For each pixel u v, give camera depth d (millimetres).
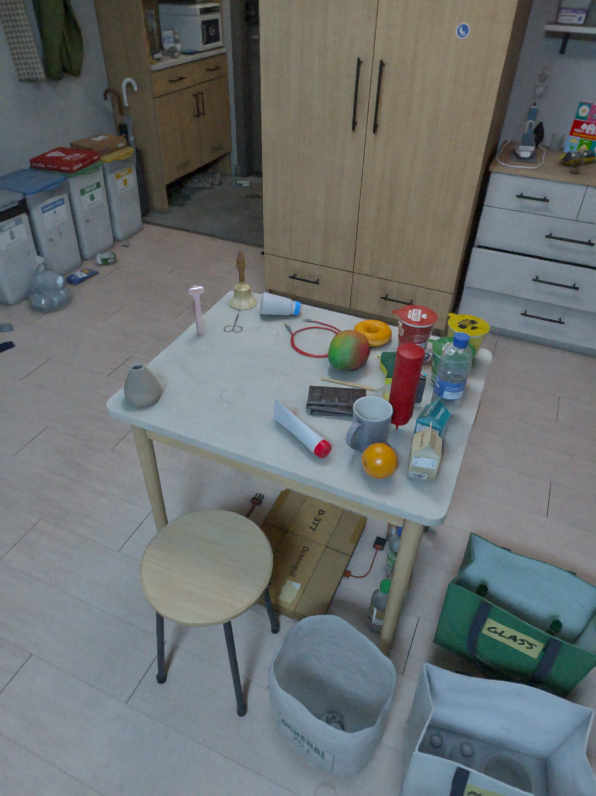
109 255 3326
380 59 2170
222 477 2047
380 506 1053
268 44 2304
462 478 2070
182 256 3464
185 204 4170
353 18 2126
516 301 2668
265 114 2480
